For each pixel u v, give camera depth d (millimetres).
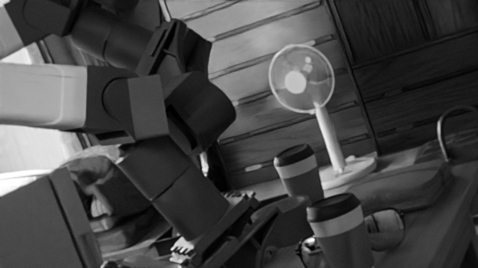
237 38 5653
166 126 987
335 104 5558
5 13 1251
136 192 4001
